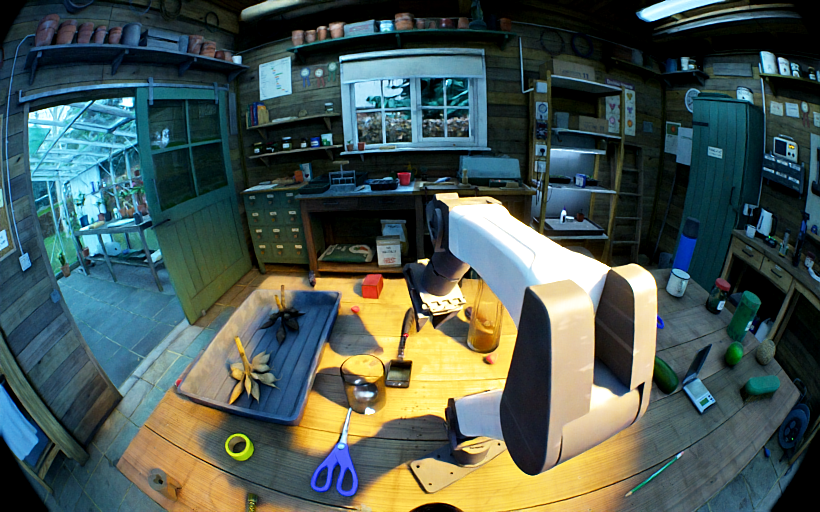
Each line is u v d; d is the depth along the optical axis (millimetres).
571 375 111
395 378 555
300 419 442
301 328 727
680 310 628
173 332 1711
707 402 294
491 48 2108
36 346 371
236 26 2019
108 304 1895
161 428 343
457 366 592
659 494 186
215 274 2207
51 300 568
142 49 932
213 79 1972
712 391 316
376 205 2167
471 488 320
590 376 112
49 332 505
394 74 2220
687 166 1855
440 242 348
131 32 785
